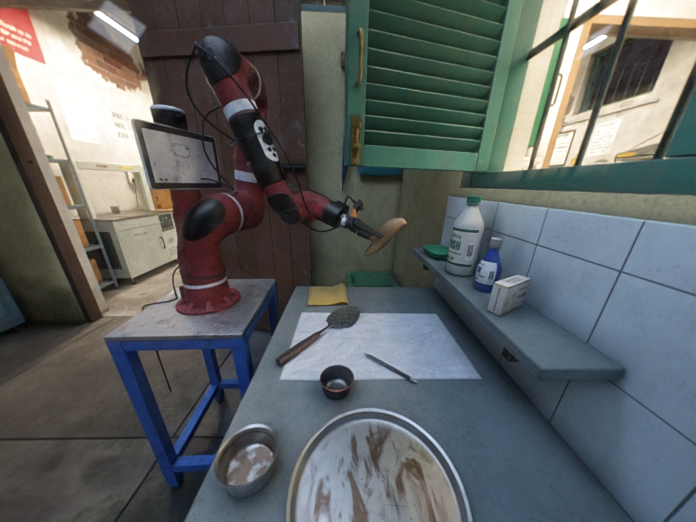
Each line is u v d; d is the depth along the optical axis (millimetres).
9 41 2060
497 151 722
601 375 313
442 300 876
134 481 945
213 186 796
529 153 1565
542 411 442
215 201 706
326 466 353
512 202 550
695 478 250
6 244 1715
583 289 369
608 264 335
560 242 409
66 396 1303
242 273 1735
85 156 2675
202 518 297
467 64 602
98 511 858
